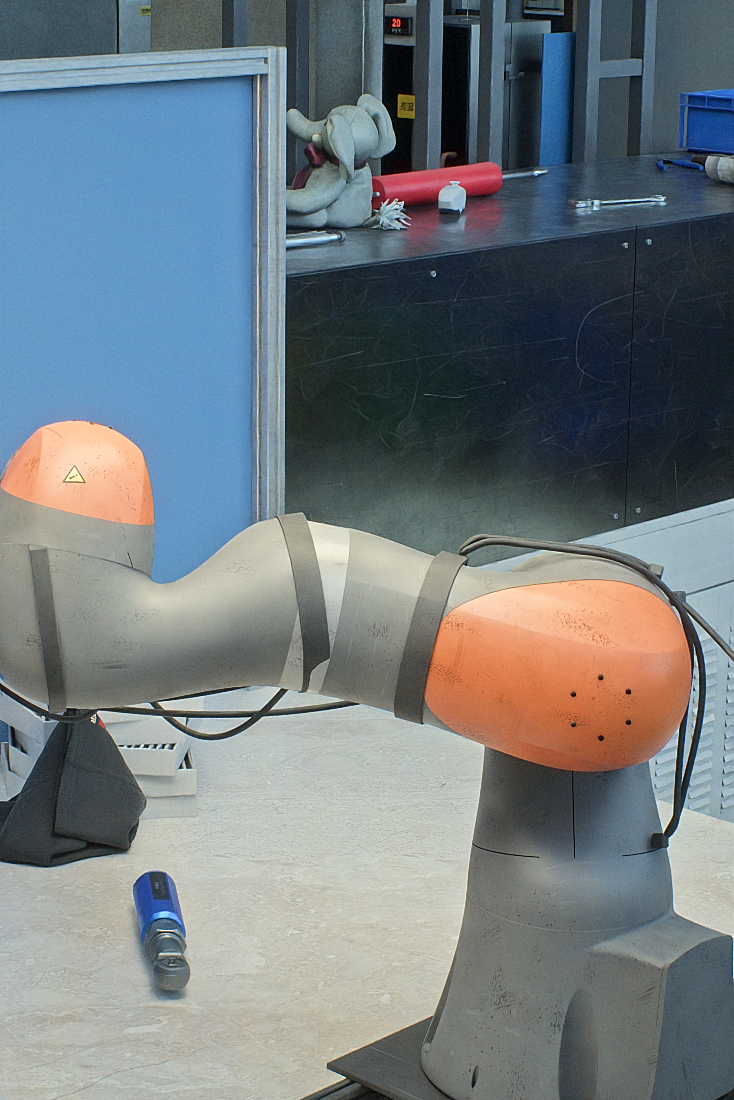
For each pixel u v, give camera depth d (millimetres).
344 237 3983
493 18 5307
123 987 2388
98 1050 2261
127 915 2551
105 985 2392
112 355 3012
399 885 2635
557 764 2021
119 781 2740
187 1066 2233
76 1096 2176
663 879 2112
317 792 2896
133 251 3006
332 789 2906
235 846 2734
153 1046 2270
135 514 2016
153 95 2984
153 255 3029
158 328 3057
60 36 10757
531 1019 2081
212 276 3104
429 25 5177
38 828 2683
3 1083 2198
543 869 2078
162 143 3007
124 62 2904
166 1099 2173
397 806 2856
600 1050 2073
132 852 2713
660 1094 2059
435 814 2833
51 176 2897
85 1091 2185
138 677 2005
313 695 3232
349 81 6234
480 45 5342
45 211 2900
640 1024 2055
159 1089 2191
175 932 2423
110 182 2961
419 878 2654
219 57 3006
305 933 2514
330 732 3096
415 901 2595
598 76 5579
